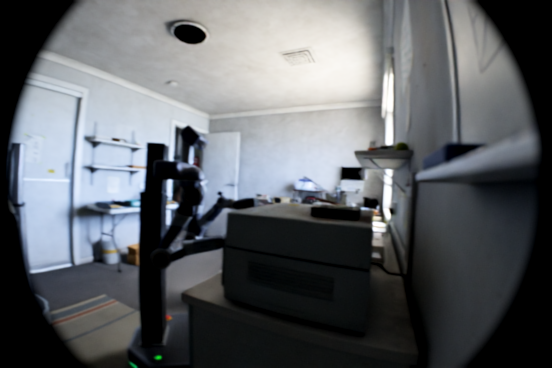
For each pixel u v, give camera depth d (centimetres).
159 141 371.0
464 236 32.0
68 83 238.4
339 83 298.8
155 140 363.8
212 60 252.9
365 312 48.1
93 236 277.3
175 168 95.6
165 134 381.4
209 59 250.7
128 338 143.0
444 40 41.5
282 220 56.5
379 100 345.7
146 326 108.3
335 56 234.0
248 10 171.6
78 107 258.2
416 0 66.2
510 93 17.6
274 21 184.3
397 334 49.1
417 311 58.8
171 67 269.5
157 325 109.9
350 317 49.3
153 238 110.1
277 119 419.4
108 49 222.4
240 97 367.4
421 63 67.2
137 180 337.0
